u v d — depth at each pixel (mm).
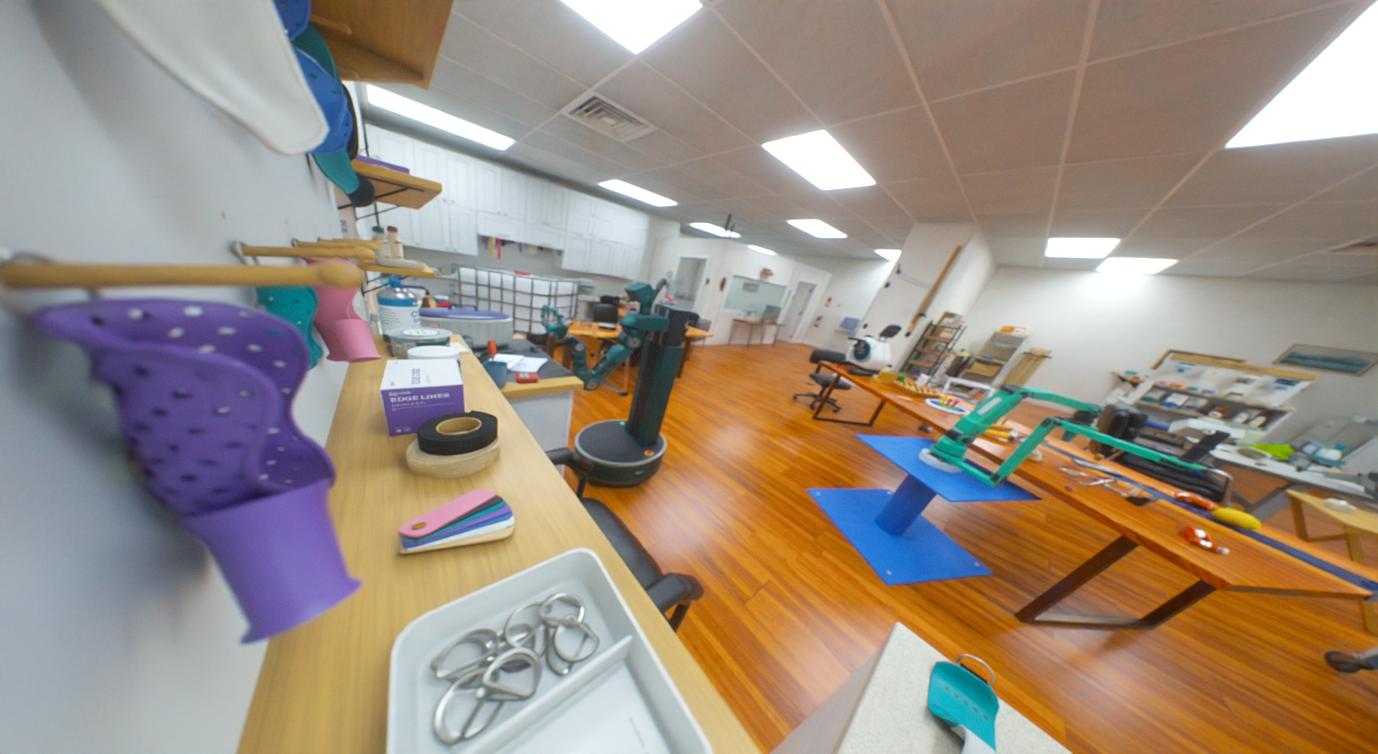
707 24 1511
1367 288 3646
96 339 69
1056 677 1100
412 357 476
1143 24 1190
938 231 3967
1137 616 1412
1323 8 1045
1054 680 1089
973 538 1759
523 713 144
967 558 1584
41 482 71
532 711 147
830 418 3184
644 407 1730
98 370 76
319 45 348
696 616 1109
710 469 2013
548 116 2747
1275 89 1366
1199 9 1109
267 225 229
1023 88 1589
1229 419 3302
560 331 1281
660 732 160
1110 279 4945
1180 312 4532
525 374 1116
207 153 160
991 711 369
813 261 8389
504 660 174
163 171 126
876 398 4326
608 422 2005
